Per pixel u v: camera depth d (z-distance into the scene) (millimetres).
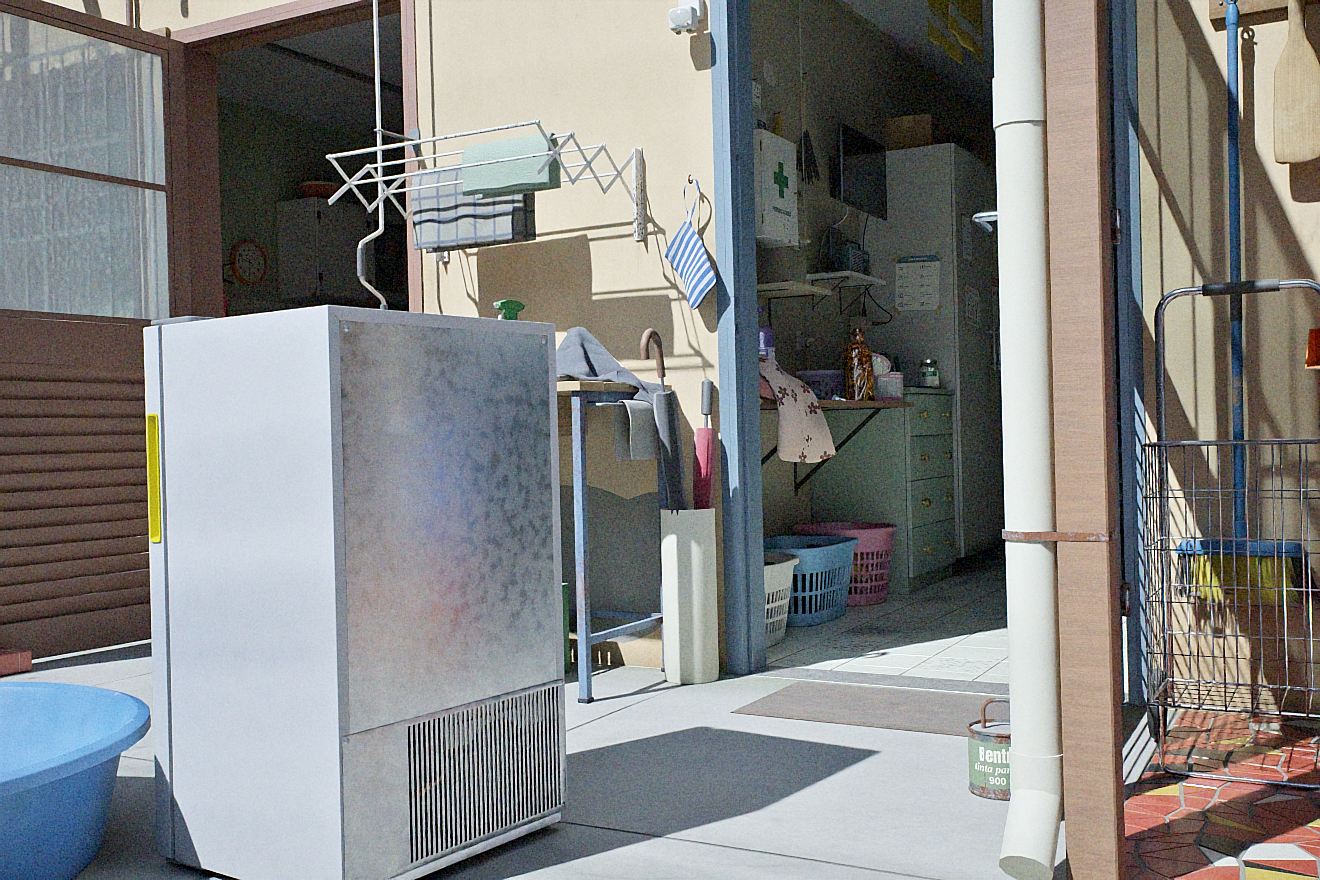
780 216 4628
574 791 2372
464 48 3888
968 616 4408
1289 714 2530
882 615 4475
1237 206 2787
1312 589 2498
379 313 1833
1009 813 1817
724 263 3462
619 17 3619
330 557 1763
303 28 4336
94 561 4115
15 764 2383
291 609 1815
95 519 4139
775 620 3880
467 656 1962
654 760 2583
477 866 1974
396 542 1850
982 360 5876
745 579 3477
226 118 6913
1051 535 1800
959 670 3446
